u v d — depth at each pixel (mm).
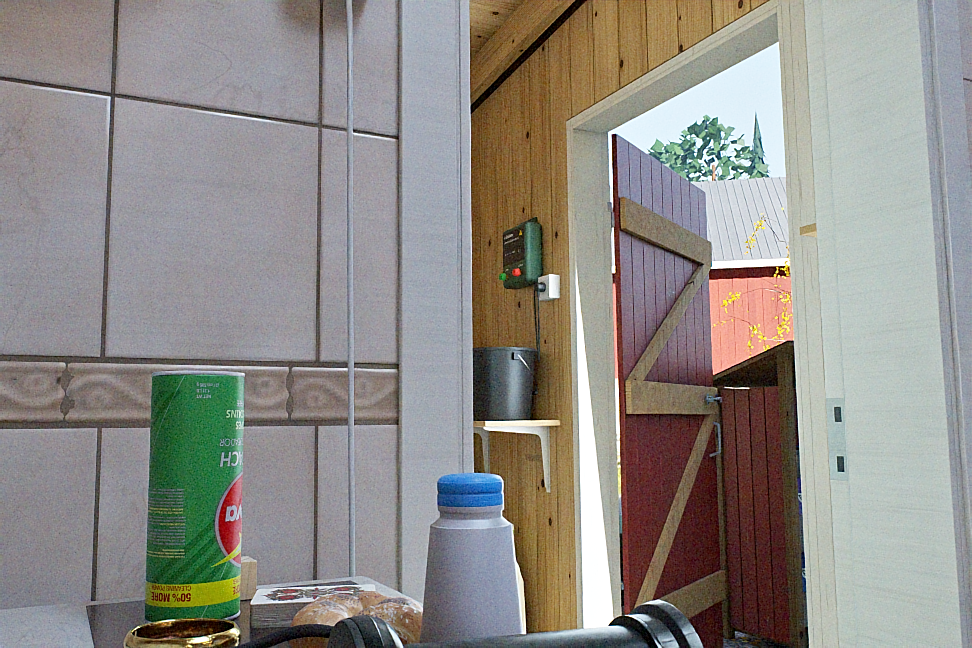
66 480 781
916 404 1403
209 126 873
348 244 868
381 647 282
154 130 848
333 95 938
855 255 1523
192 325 846
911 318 1418
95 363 804
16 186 787
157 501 605
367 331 928
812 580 2018
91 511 788
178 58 866
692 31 2486
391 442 928
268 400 873
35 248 789
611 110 2875
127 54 844
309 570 873
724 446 4051
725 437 4047
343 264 923
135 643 502
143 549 804
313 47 933
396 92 974
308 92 925
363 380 921
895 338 1444
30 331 780
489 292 3585
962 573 1334
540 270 3178
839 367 1564
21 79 800
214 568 603
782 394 3726
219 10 890
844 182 1551
